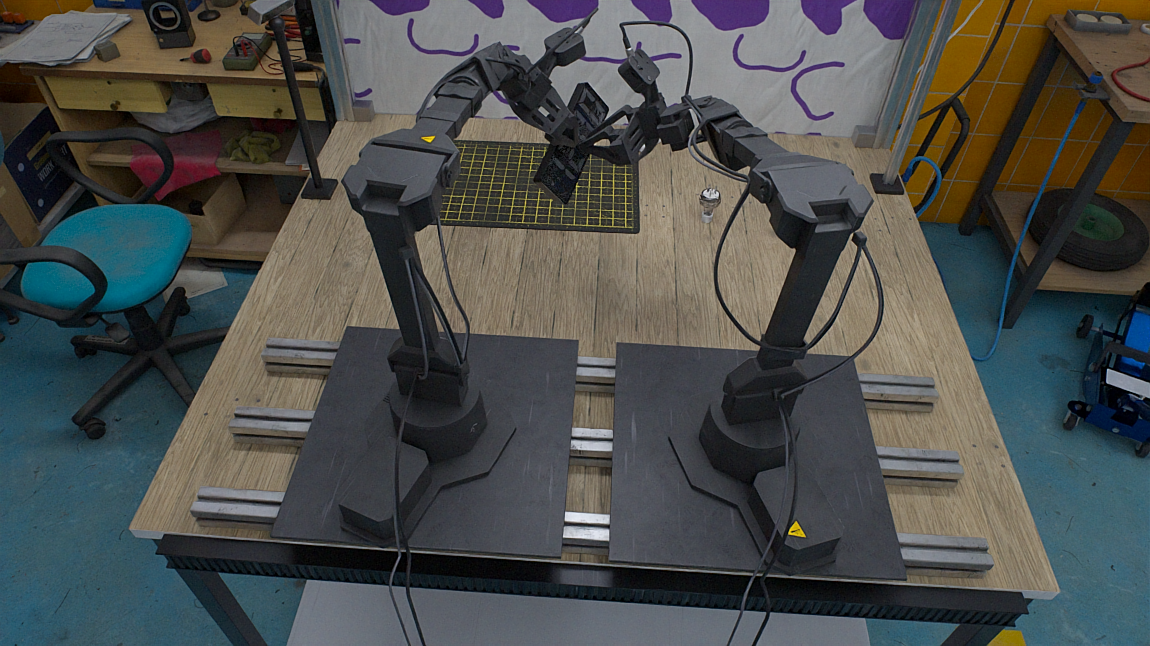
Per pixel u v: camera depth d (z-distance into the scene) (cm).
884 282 142.6
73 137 207.3
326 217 152.8
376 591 170.7
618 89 171.6
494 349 123.0
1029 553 104.9
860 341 132.1
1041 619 192.1
